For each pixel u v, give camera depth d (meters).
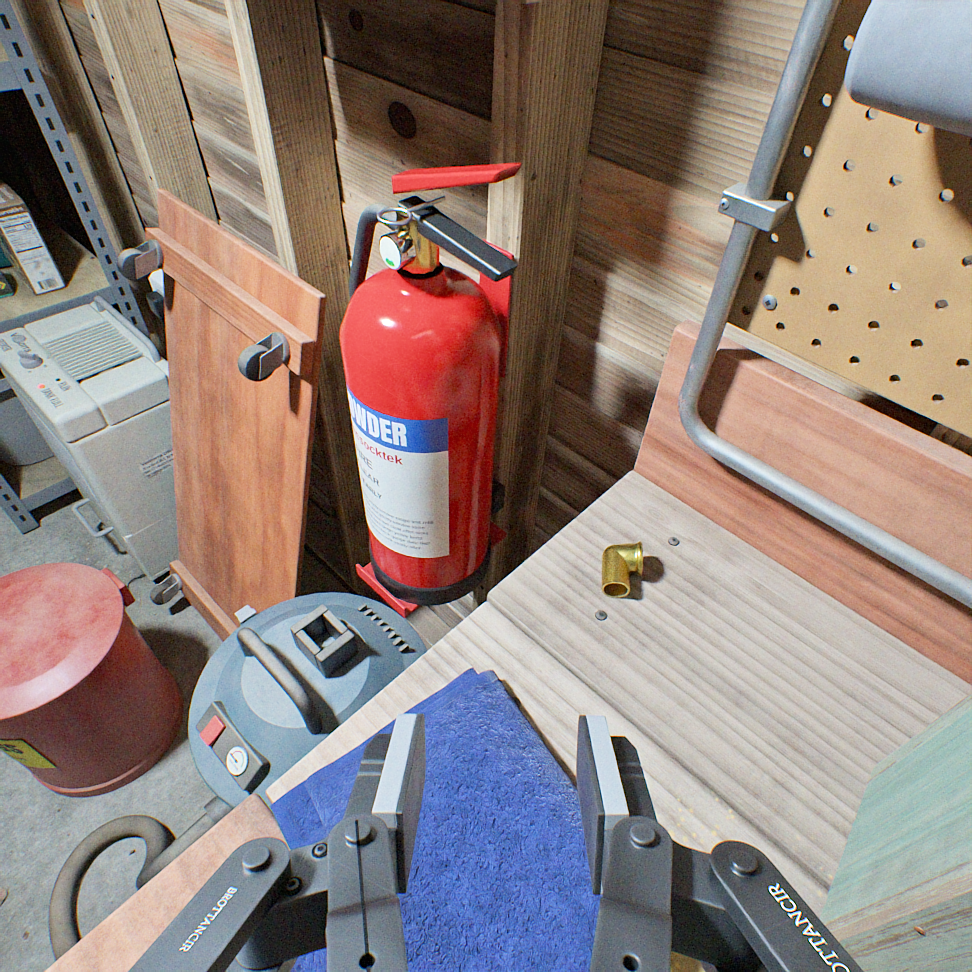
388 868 0.122
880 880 0.310
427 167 0.756
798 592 0.507
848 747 0.423
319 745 0.405
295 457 0.972
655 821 0.133
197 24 0.930
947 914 0.253
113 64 0.971
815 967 0.105
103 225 1.356
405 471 0.612
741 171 0.511
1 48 1.164
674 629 0.477
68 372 1.229
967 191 0.322
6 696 0.950
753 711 0.436
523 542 0.979
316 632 0.896
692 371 0.467
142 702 1.154
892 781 0.368
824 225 0.374
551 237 0.618
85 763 1.115
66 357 1.259
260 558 1.160
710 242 0.557
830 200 0.365
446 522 0.671
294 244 0.883
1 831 1.151
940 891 0.255
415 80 0.701
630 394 0.713
